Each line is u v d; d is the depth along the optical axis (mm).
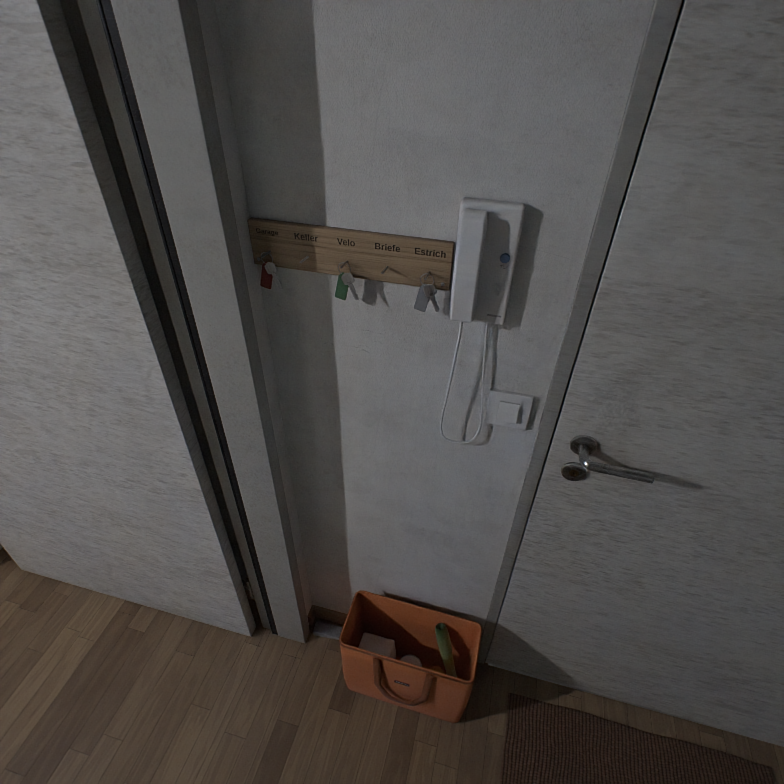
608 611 1349
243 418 1105
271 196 889
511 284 854
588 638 1452
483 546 1338
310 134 807
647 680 1506
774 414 880
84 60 829
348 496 1358
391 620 1604
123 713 1576
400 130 769
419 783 1450
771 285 755
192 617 1786
